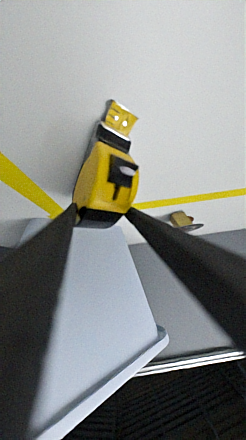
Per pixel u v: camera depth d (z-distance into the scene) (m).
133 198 0.088
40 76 0.074
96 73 0.076
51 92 0.081
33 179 0.149
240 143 0.141
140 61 0.074
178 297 0.529
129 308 0.213
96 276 0.221
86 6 0.056
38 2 0.054
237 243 0.670
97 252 0.258
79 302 0.181
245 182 0.225
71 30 0.062
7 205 0.192
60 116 0.094
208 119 0.111
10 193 0.167
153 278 0.583
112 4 0.057
